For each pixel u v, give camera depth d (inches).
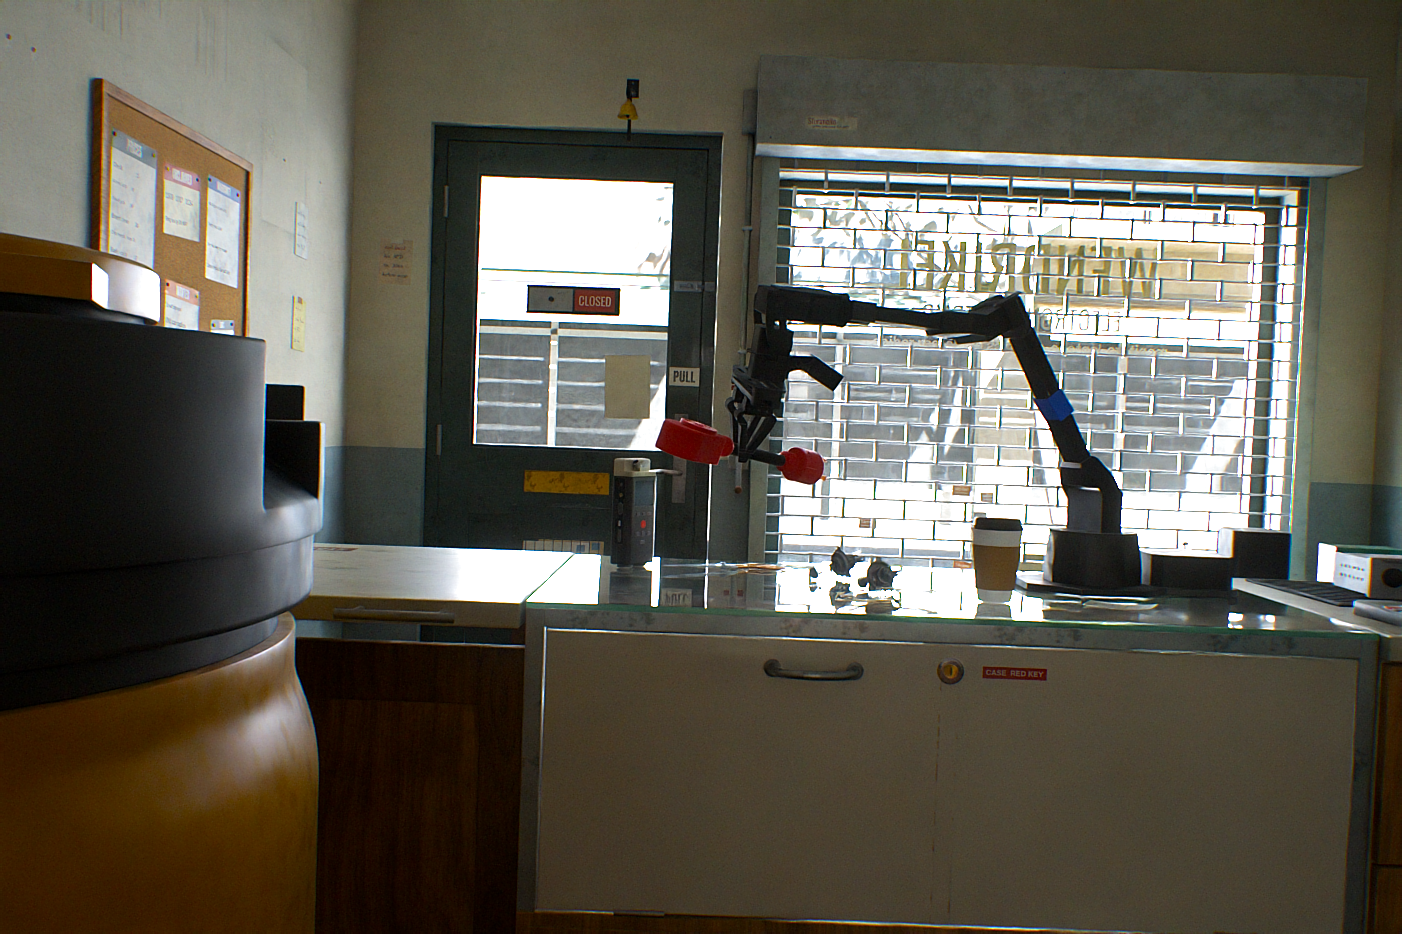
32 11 91.78
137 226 108.55
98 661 33.19
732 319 174.00
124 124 105.55
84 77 99.58
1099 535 72.80
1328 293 173.52
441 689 72.15
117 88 103.41
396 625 175.83
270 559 38.56
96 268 31.21
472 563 76.42
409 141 173.25
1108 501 73.08
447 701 72.18
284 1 143.80
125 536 32.03
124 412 31.82
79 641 31.35
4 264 29.17
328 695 72.19
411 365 174.43
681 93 172.84
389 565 73.85
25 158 91.59
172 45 115.18
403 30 172.67
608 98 172.91
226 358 35.11
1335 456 174.38
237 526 35.97
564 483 176.56
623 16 172.47
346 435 174.59
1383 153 172.76
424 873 72.85
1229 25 172.18
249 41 133.71
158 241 112.78
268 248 141.66
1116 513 73.57
